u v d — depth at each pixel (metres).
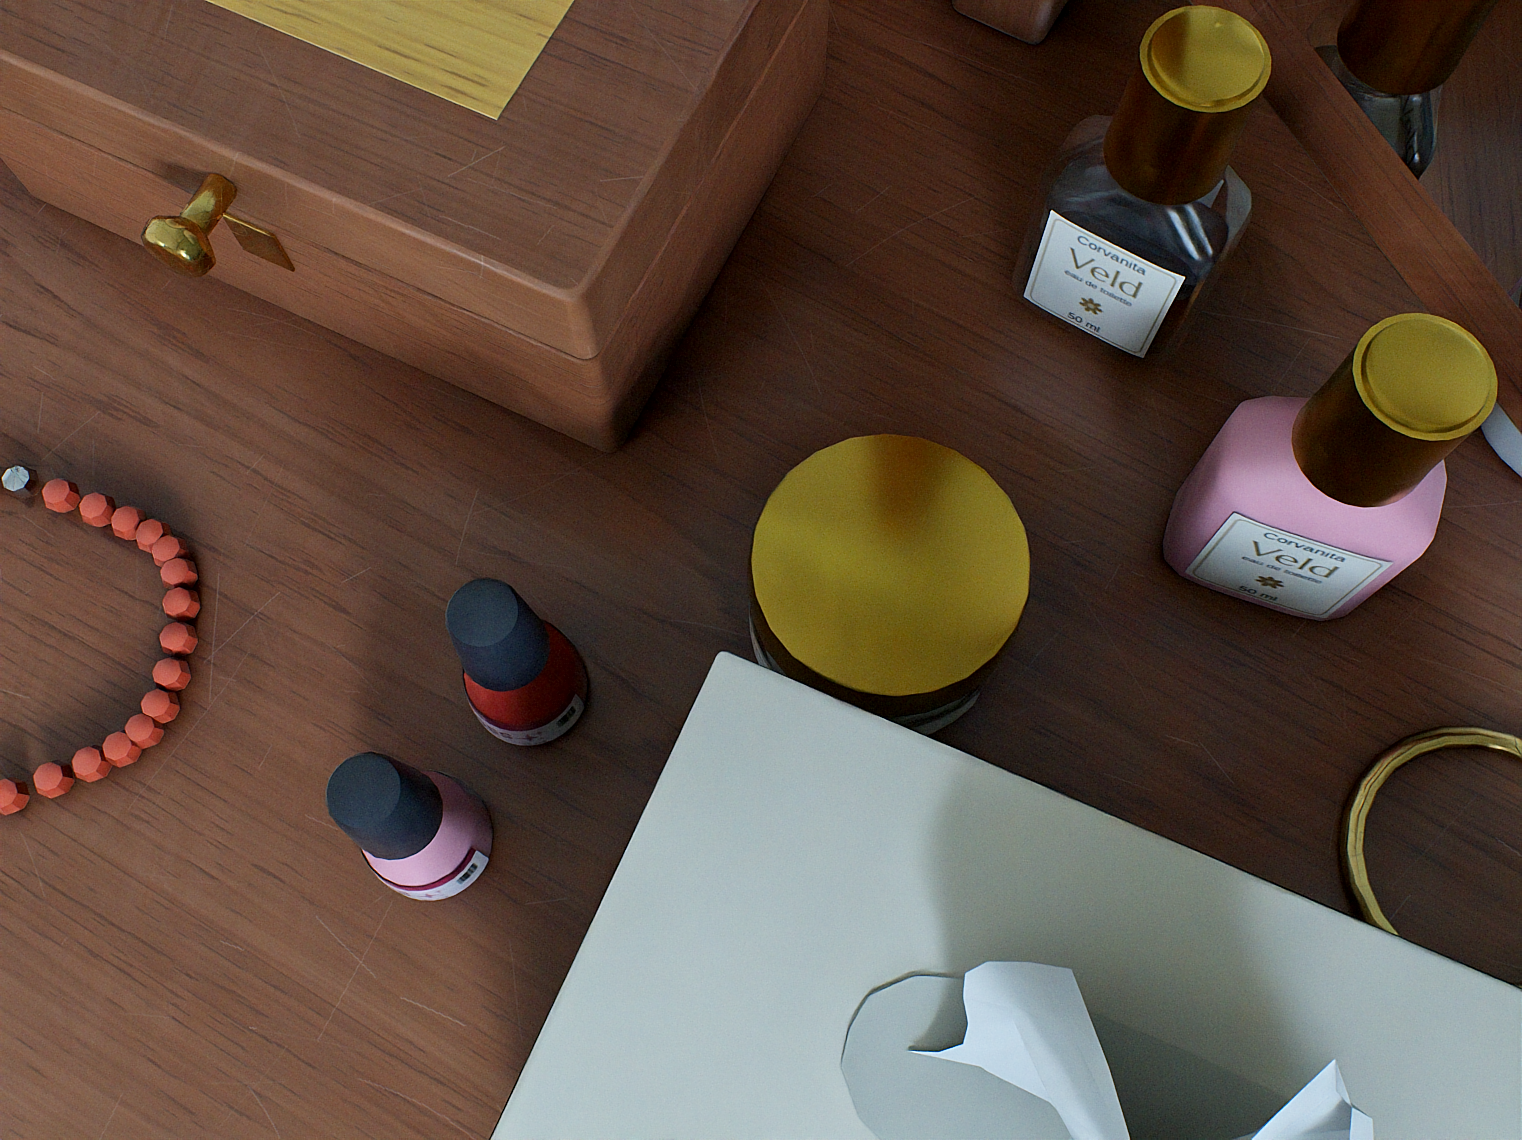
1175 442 0.394
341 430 0.399
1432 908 0.351
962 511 0.331
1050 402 0.399
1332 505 0.317
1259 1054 0.269
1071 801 0.285
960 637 0.321
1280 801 0.360
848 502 0.333
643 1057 0.270
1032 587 0.380
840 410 0.399
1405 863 0.355
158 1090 0.341
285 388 0.403
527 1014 0.346
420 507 0.391
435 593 0.382
